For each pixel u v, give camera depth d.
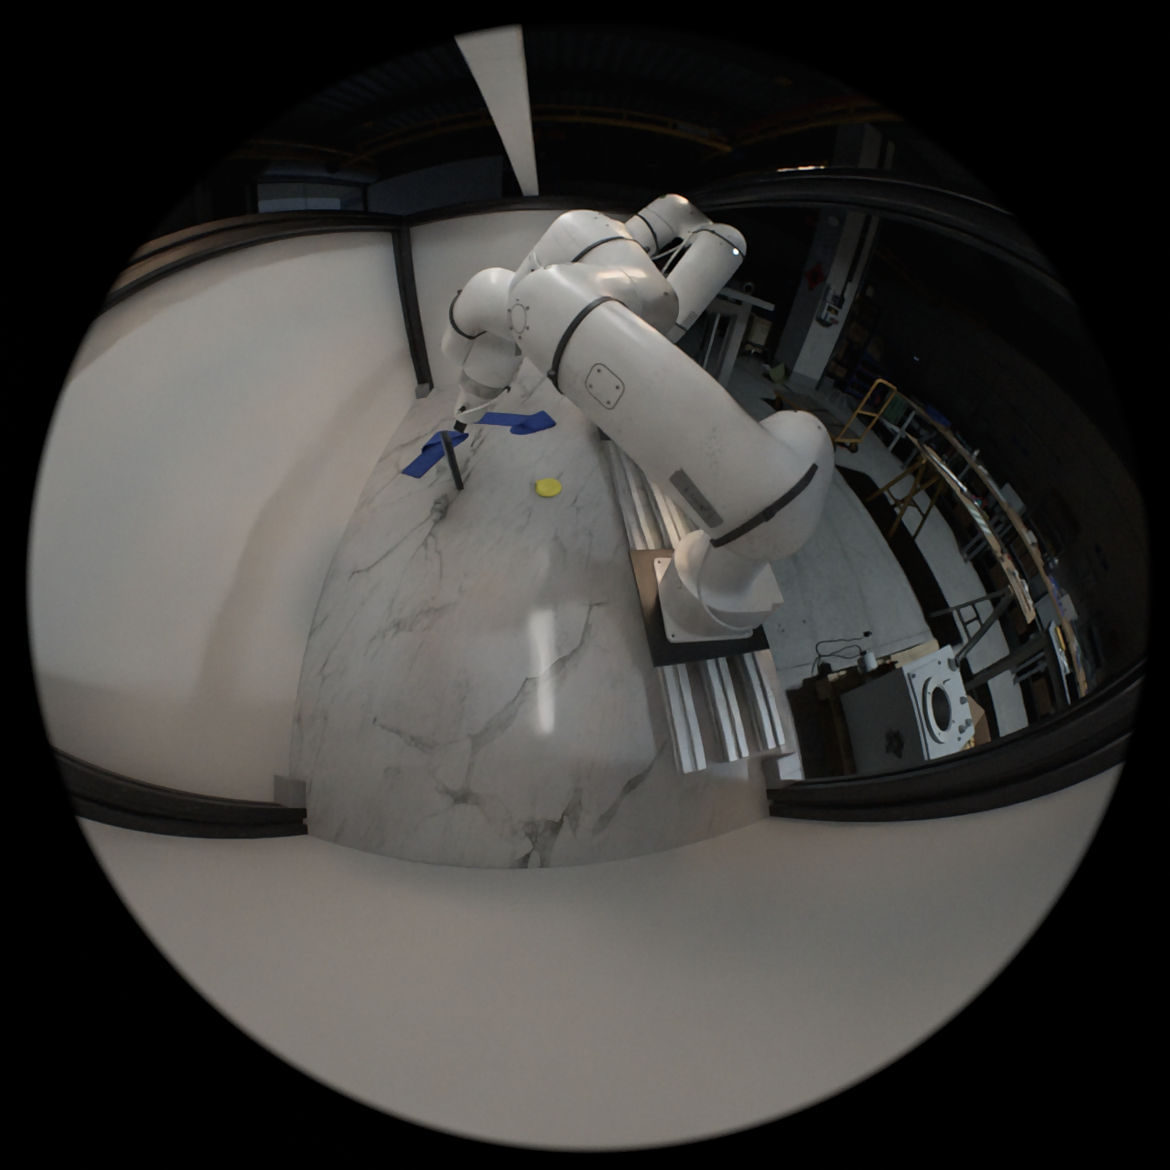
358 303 0.372
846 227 1.216
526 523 0.525
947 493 2.169
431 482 0.572
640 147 2.425
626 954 0.094
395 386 0.639
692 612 0.360
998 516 1.317
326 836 0.231
